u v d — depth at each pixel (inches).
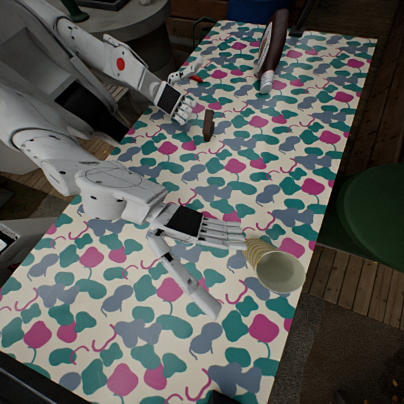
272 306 10.18
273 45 13.04
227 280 10.79
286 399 30.43
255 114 15.35
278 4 31.89
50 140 7.04
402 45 51.66
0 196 45.11
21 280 11.44
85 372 9.55
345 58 17.26
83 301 10.81
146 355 9.68
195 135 14.89
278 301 10.25
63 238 12.30
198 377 9.22
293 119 14.93
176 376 9.28
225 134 14.75
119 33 33.85
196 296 4.11
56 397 11.60
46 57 10.25
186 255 11.45
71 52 10.60
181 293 10.67
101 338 10.07
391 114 40.26
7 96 6.96
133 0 36.33
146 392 9.12
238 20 35.72
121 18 34.12
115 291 10.91
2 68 8.35
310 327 33.87
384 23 65.95
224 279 10.82
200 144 14.53
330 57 17.43
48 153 6.52
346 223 16.07
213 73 17.52
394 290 35.43
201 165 13.81
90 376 9.48
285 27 12.49
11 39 8.31
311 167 13.23
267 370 9.17
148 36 38.63
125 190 5.62
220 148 14.28
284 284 7.66
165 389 9.12
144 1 34.66
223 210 12.40
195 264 11.22
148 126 15.52
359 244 15.59
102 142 52.75
